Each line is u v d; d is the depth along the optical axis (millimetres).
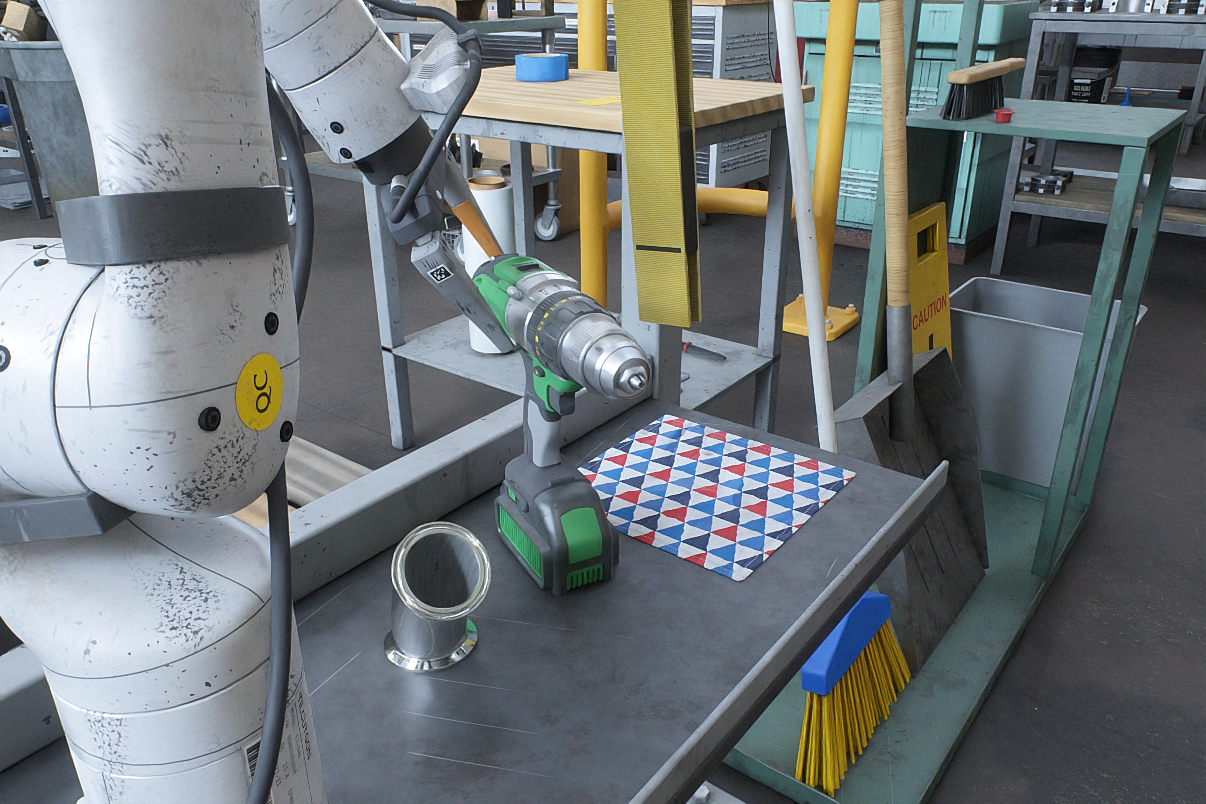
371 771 548
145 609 338
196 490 302
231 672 350
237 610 350
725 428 953
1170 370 2663
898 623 1487
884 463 1586
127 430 283
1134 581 1753
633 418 975
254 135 306
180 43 274
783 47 1108
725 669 626
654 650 643
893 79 1372
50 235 4118
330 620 676
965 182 3450
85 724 344
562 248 3869
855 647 1332
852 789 1305
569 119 1588
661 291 774
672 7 705
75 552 340
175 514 310
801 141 1139
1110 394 1825
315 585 704
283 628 351
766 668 596
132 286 275
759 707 604
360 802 528
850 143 3665
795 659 638
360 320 3090
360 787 537
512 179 2362
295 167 399
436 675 622
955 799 1298
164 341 282
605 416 959
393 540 758
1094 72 4222
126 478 292
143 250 273
